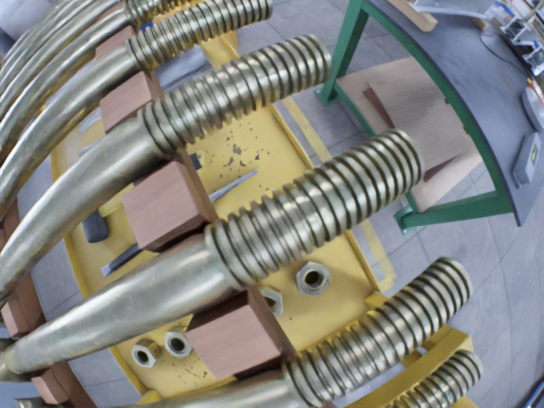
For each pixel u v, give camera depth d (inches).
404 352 3.67
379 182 3.88
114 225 16.46
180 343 15.09
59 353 3.29
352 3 17.23
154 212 4.34
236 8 4.85
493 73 13.65
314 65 4.56
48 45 4.87
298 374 3.62
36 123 4.10
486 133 12.45
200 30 5.02
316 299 15.90
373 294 15.55
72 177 3.85
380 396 6.01
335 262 16.27
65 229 4.30
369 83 29.84
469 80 13.18
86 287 15.51
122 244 16.26
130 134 4.00
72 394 4.36
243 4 4.82
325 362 3.70
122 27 5.29
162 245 4.69
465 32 14.44
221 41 19.00
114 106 4.70
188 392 14.58
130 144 4.02
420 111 28.98
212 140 17.44
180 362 15.00
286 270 16.18
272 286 16.01
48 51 5.06
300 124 36.39
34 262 4.21
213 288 3.73
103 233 14.98
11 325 3.65
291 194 3.97
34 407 2.69
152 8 5.30
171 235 4.51
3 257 3.51
